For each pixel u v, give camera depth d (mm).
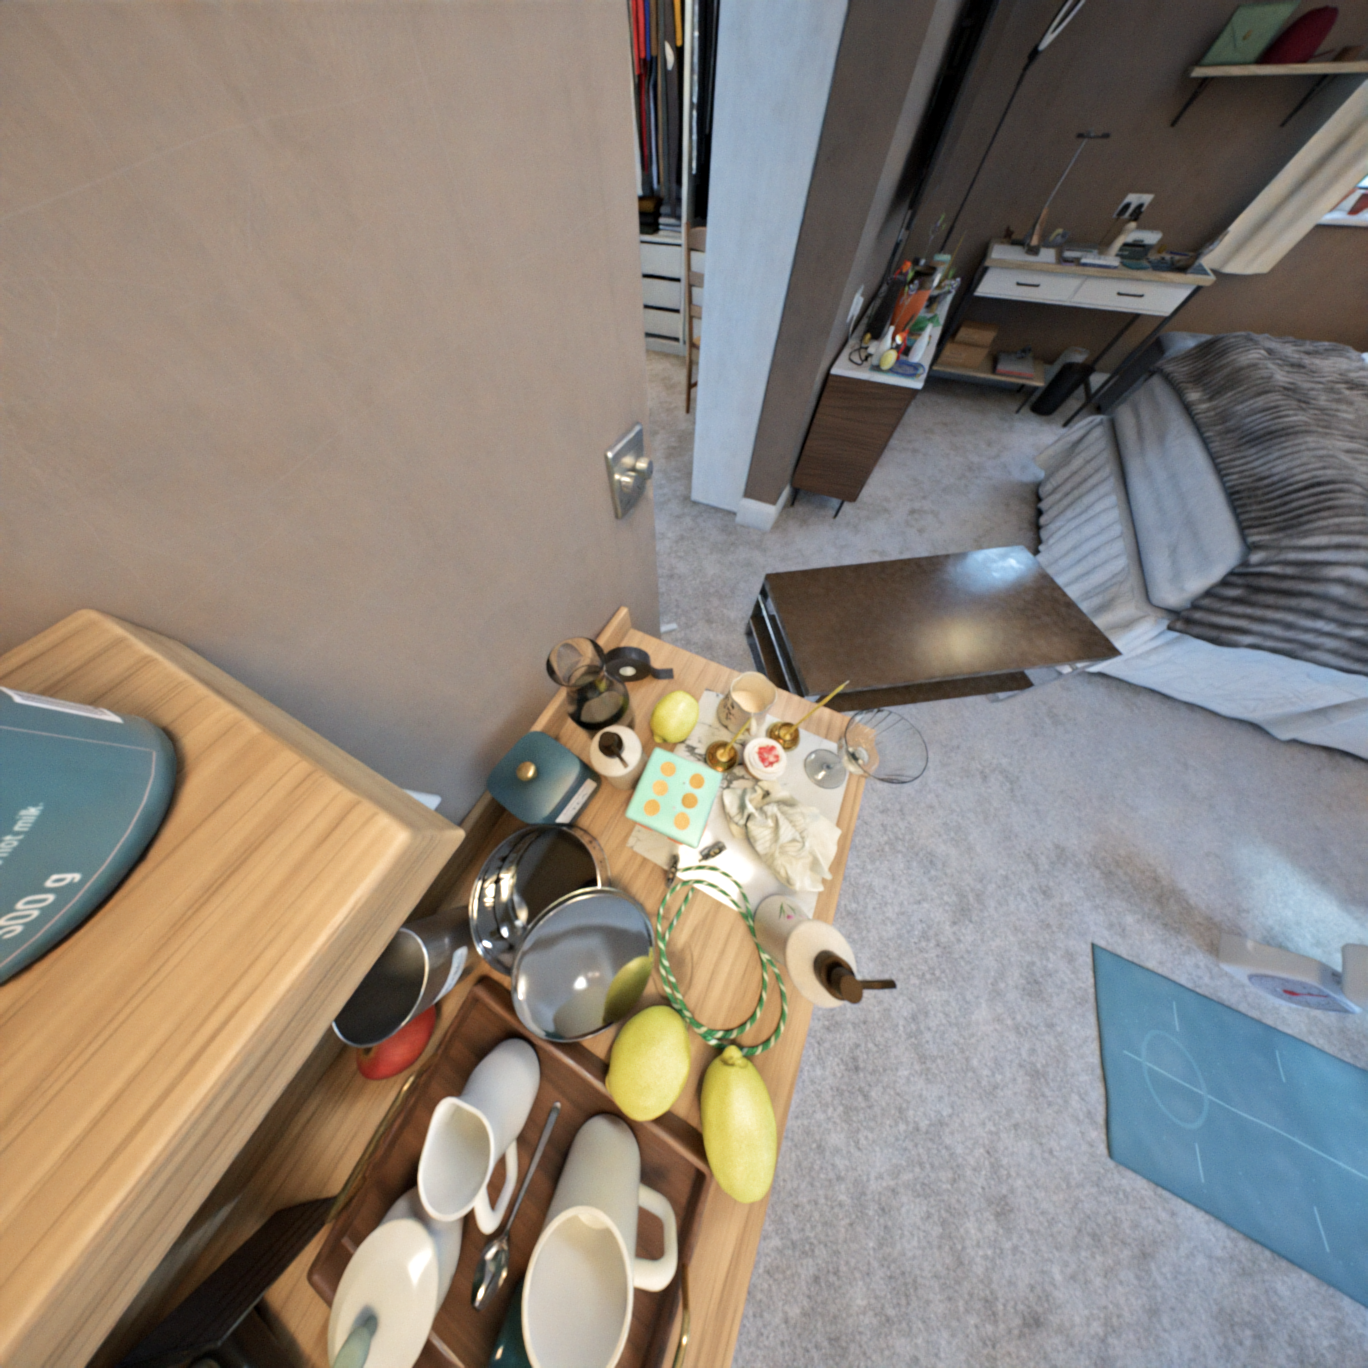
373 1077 304
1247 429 1241
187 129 108
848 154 937
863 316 1932
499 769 364
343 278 149
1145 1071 943
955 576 1256
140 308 113
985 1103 924
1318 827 1223
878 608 1193
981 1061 963
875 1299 784
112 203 103
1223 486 1199
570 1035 334
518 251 207
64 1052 67
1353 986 844
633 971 357
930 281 1427
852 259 1081
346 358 160
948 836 1238
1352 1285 773
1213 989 1023
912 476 2280
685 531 2070
